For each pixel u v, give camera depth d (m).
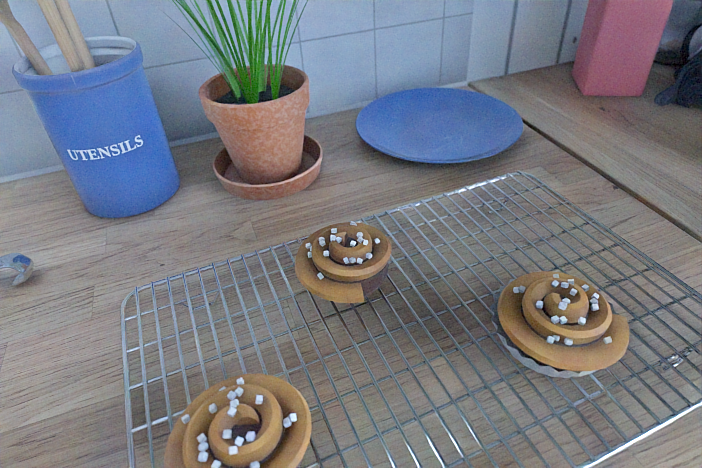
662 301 0.363
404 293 0.385
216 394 0.263
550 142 0.560
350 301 0.332
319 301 0.383
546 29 0.712
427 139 0.569
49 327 0.377
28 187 0.546
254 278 0.386
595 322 0.285
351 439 0.292
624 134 0.566
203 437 0.241
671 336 0.338
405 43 0.637
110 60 0.481
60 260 0.441
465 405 0.306
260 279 0.407
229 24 0.548
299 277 0.349
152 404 0.318
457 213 0.439
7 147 0.542
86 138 0.429
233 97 0.492
